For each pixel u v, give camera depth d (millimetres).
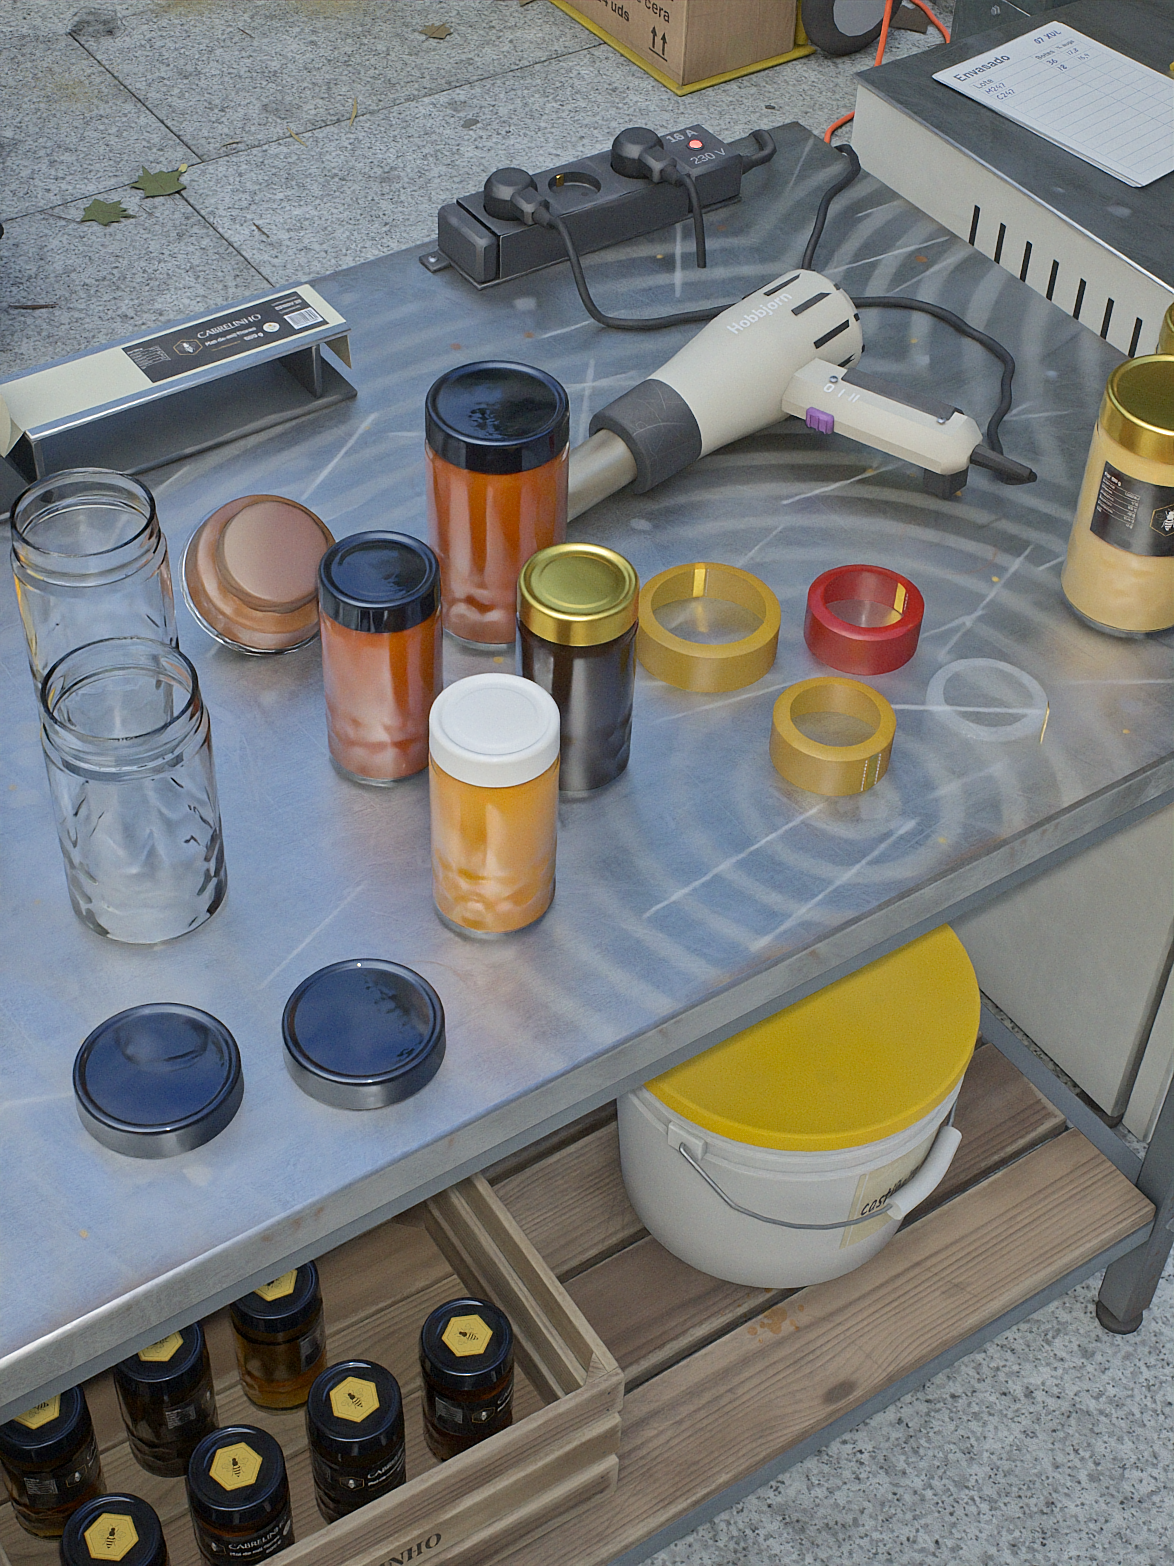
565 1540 1692
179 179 3374
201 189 3357
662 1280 1851
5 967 1212
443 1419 1668
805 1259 1815
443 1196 1787
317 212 3325
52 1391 1136
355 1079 1142
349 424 1556
